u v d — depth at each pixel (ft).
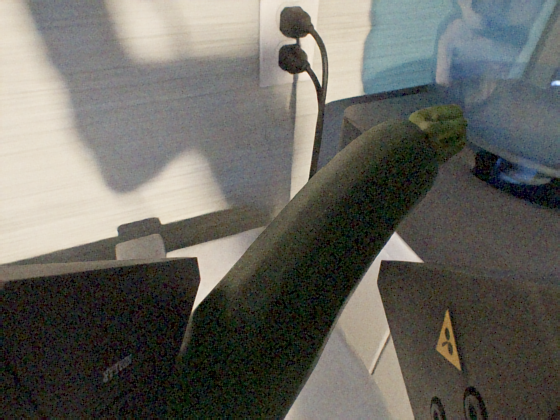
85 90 1.245
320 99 1.254
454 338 0.232
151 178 1.558
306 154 1.818
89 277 0.197
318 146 1.375
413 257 1.274
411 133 0.420
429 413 0.274
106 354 0.217
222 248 1.464
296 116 1.653
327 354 1.151
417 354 0.301
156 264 0.297
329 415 1.020
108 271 0.218
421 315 0.293
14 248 1.510
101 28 1.152
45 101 1.218
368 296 1.616
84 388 0.194
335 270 0.386
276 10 1.312
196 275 0.427
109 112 1.321
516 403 0.170
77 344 0.187
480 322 0.203
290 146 1.747
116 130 1.371
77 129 1.314
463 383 0.222
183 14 1.218
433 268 0.270
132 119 1.369
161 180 1.583
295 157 1.802
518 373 0.169
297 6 1.311
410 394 0.317
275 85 1.515
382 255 1.436
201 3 1.219
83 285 0.191
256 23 1.329
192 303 0.411
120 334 0.234
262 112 1.570
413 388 0.309
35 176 1.360
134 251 1.425
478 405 0.202
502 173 1.340
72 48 1.155
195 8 1.221
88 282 0.196
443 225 1.095
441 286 0.255
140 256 1.407
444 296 0.250
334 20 1.439
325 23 1.433
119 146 1.415
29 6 1.050
